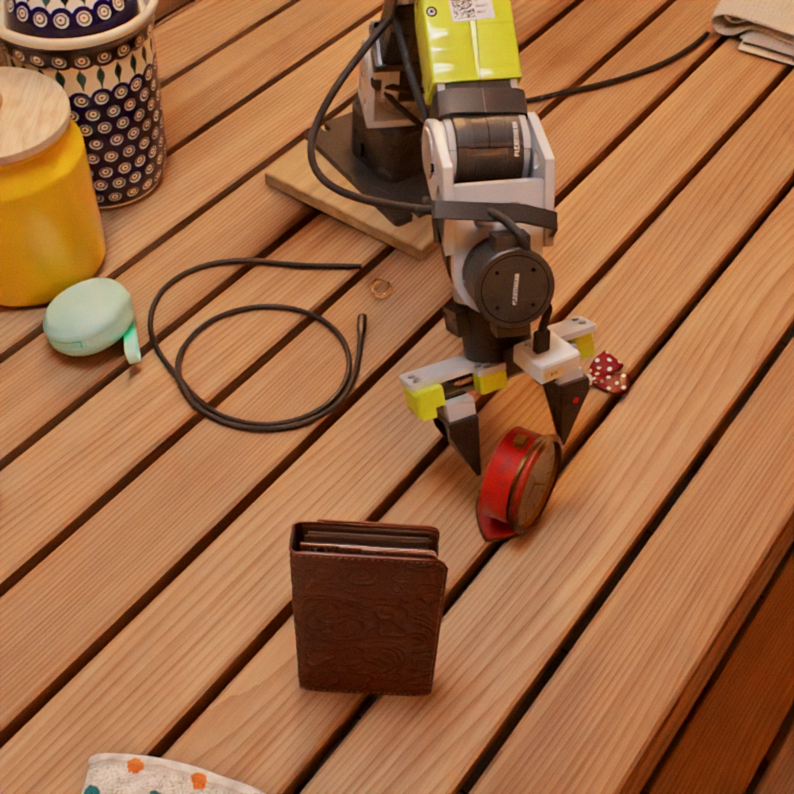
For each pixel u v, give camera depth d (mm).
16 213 975
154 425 983
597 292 1116
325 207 1166
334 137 1217
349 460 967
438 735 809
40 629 850
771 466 983
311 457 968
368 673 802
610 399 1041
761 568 967
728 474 975
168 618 861
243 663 862
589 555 915
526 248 756
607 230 1178
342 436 984
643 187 1227
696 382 1044
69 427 977
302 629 755
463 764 796
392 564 687
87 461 954
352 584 707
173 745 798
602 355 1042
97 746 793
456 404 858
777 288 1132
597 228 1179
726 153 1273
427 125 804
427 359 1048
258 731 804
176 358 1022
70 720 804
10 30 1023
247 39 1380
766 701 1325
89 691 819
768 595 1420
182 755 791
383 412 1004
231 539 910
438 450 1002
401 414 1003
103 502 943
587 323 898
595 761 802
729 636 1087
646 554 918
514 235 754
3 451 957
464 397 865
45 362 1025
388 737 807
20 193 964
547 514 940
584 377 892
